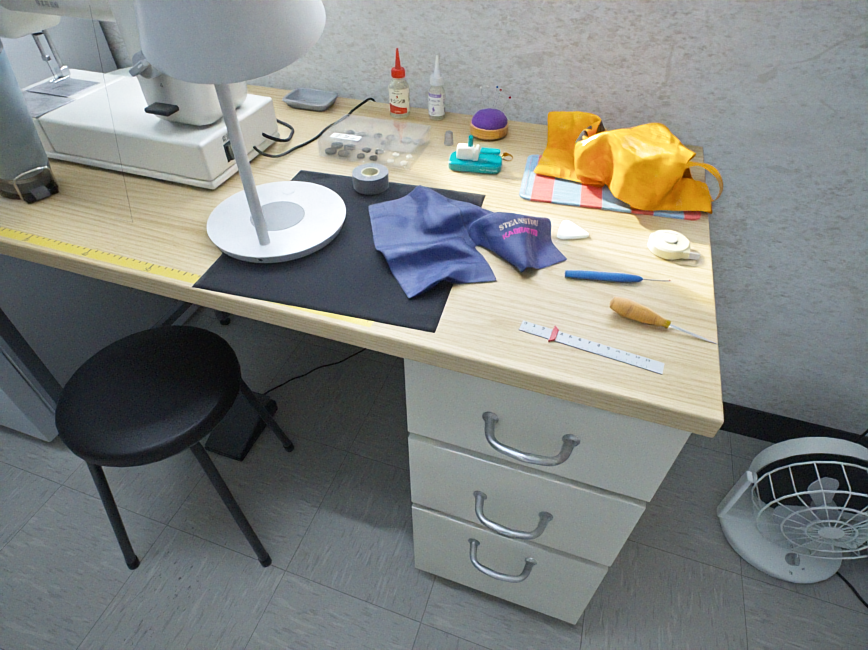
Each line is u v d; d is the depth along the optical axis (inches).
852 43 31.01
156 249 27.37
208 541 46.36
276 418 55.94
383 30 39.45
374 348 23.48
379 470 51.44
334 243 27.72
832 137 34.50
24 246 27.63
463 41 38.10
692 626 41.45
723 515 45.86
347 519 47.82
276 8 19.62
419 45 39.31
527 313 23.79
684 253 26.41
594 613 42.13
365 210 30.09
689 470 51.44
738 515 45.64
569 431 24.11
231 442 52.24
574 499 27.74
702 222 29.22
